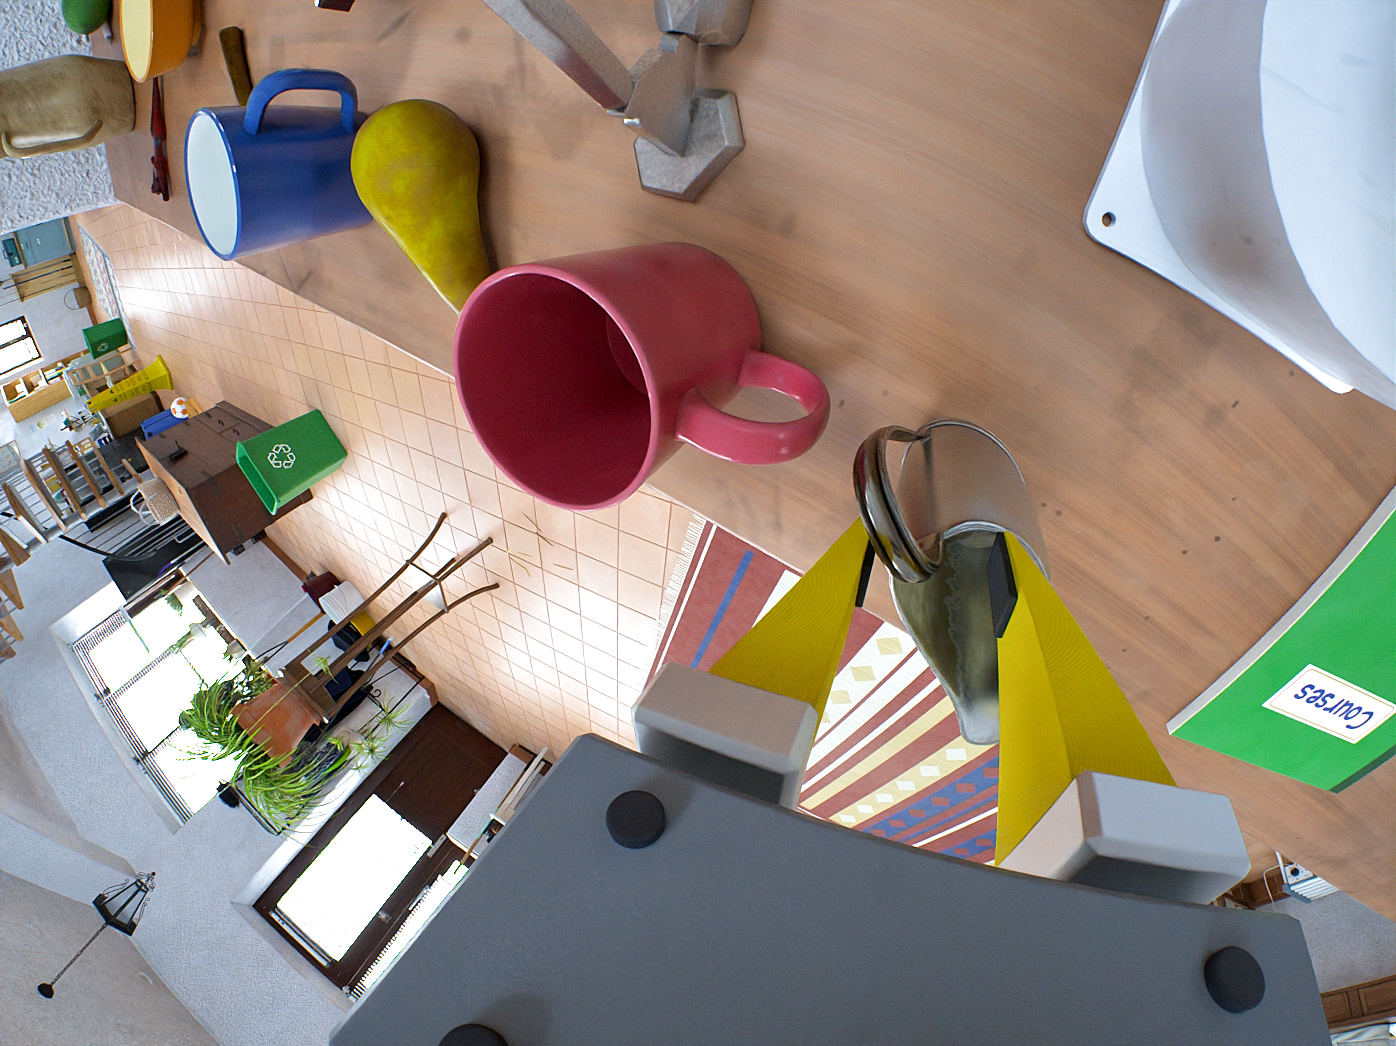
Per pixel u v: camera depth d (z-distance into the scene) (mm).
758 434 135
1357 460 101
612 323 219
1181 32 62
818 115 139
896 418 192
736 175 163
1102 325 136
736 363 175
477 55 165
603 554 1872
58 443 3768
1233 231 72
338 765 3067
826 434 210
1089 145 107
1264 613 148
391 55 176
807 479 227
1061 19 88
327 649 3760
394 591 3142
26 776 1813
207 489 2230
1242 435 125
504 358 168
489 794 3447
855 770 1982
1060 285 136
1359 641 119
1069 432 161
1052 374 153
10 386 3637
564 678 2633
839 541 112
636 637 2091
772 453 140
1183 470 144
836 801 2198
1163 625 178
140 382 3280
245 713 1298
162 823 2257
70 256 3730
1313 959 831
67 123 218
